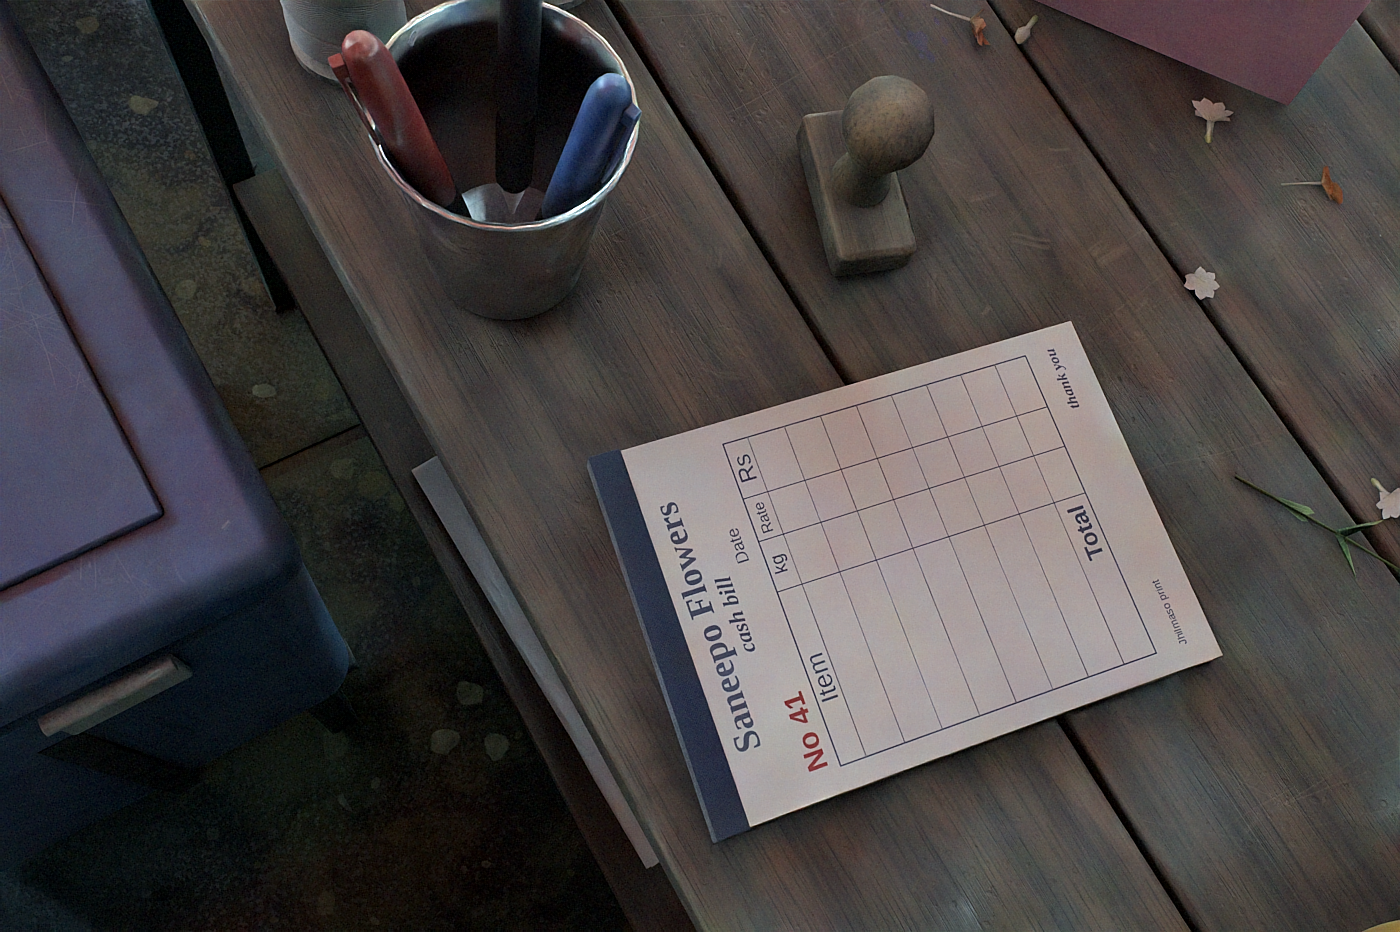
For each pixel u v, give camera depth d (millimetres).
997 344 479
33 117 652
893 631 440
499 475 446
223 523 605
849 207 474
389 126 360
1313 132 541
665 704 431
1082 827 439
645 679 432
